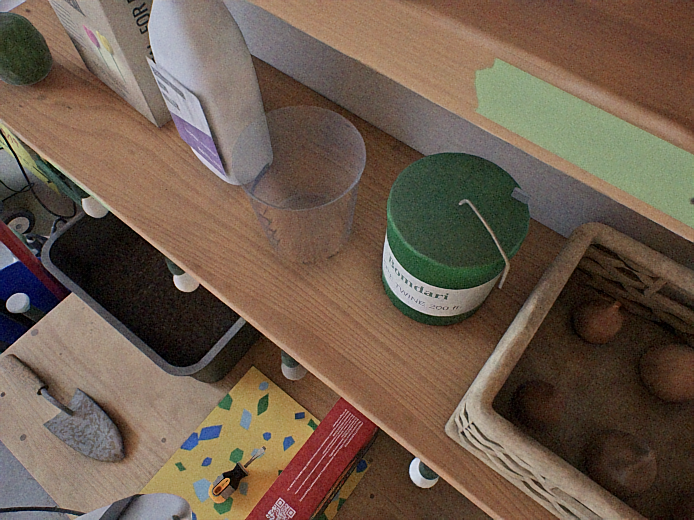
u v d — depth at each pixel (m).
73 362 0.936
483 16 0.084
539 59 0.080
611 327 0.368
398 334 0.415
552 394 0.327
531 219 0.467
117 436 0.864
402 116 0.486
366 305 0.427
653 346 0.396
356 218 0.469
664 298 0.378
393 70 0.100
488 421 0.301
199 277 0.441
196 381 0.918
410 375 0.398
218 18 0.354
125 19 0.421
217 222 0.467
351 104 0.525
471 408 0.308
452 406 0.387
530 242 0.456
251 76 0.398
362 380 0.397
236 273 0.442
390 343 0.411
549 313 0.410
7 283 1.339
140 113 0.532
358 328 0.417
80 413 0.887
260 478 0.837
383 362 0.403
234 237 0.459
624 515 0.276
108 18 0.410
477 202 0.341
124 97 0.534
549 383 0.353
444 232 0.331
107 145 0.512
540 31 0.082
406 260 0.348
